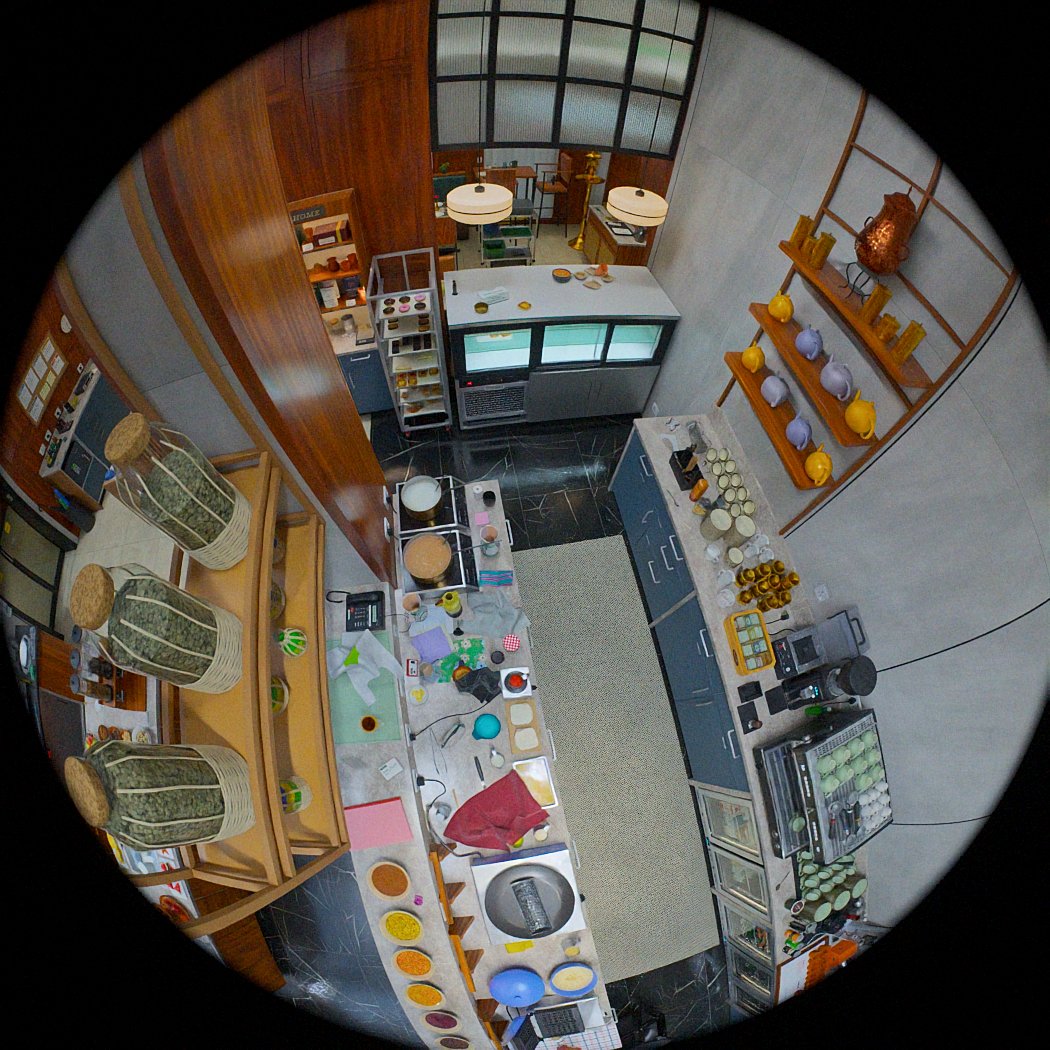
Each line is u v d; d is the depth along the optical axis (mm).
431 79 1675
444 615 2183
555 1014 1054
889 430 1463
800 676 2071
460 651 2101
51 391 2428
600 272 3146
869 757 1420
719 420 2837
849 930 1198
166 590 591
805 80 989
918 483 1345
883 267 1086
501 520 2465
